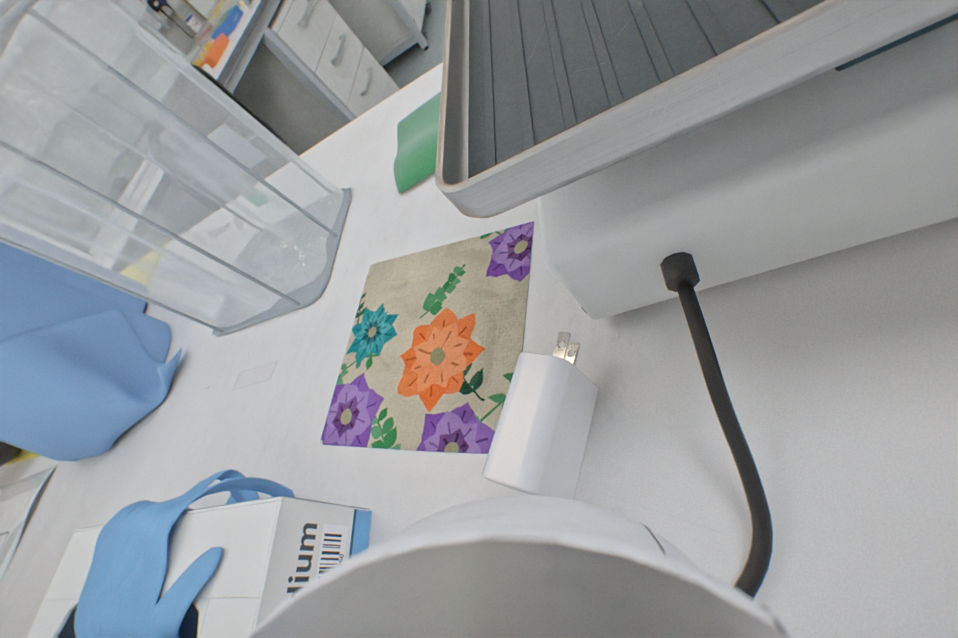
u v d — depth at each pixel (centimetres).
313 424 33.2
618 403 21.4
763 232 17.2
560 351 20.7
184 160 45.2
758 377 18.6
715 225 16.8
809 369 17.8
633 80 13.3
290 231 50.2
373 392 31.0
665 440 19.5
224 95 123.7
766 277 20.3
